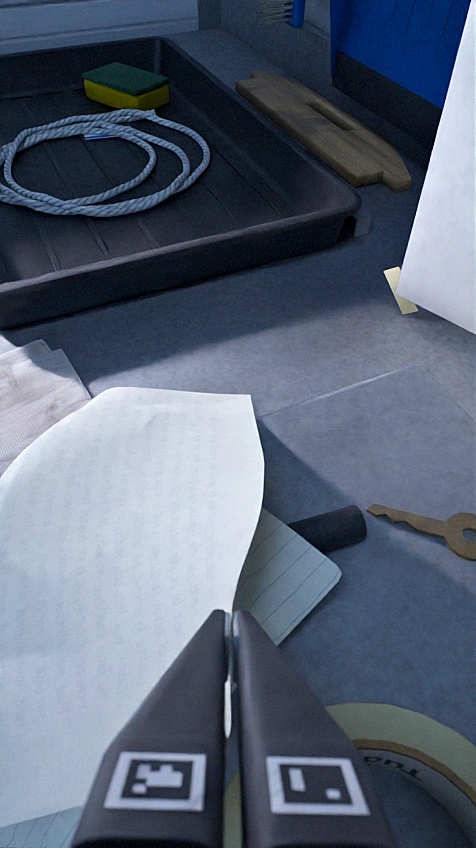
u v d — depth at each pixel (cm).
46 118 84.4
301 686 11.3
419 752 18.6
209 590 19.2
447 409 32.0
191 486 24.6
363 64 75.5
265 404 47.9
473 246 47.0
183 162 74.1
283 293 58.0
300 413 31.6
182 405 32.6
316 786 7.9
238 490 23.1
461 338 53.9
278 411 31.8
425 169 76.5
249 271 60.4
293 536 24.3
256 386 49.3
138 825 7.1
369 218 64.0
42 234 63.4
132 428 29.7
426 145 69.5
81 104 88.1
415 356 52.1
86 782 18.2
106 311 55.6
